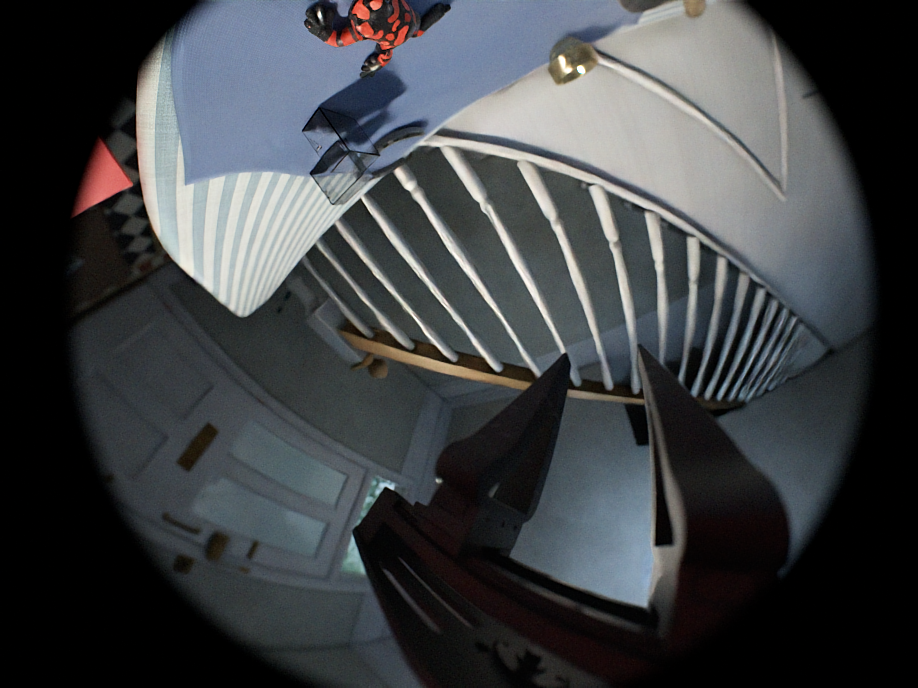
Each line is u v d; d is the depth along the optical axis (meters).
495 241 1.296
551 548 0.831
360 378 1.667
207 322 0.742
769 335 1.210
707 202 0.275
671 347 1.560
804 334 0.359
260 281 0.280
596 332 0.539
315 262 1.571
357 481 1.193
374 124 0.167
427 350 0.705
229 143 0.063
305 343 1.341
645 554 0.534
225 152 0.065
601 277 1.312
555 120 0.273
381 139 0.202
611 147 0.279
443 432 2.160
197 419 0.538
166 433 0.374
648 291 1.296
